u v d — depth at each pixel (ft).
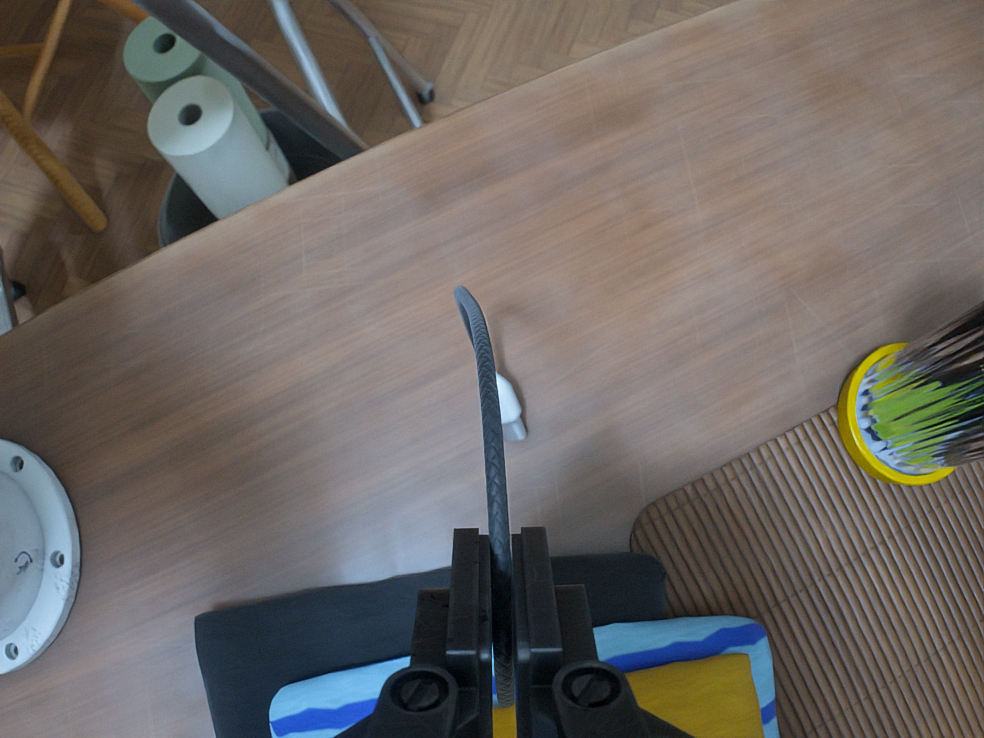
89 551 1.166
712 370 1.186
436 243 1.262
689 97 1.306
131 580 1.152
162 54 2.237
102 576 1.155
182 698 1.103
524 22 4.221
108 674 1.116
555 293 1.230
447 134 1.311
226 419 1.208
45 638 1.102
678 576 1.102
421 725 0.348
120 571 1.156
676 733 0.356
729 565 1.101
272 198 1.300
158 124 2.172
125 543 1.167
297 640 1.054
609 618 1.040
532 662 0.388
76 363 1.246
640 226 1.250
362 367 1.217
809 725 1.034
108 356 1.246
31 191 4.146
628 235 1.248
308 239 1.276
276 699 0.982
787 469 1.130
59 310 1.273
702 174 1.268
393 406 1.199
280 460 1.187
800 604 1.080
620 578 1.039
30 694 1.111
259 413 1.208
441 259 1.254
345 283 1.253
